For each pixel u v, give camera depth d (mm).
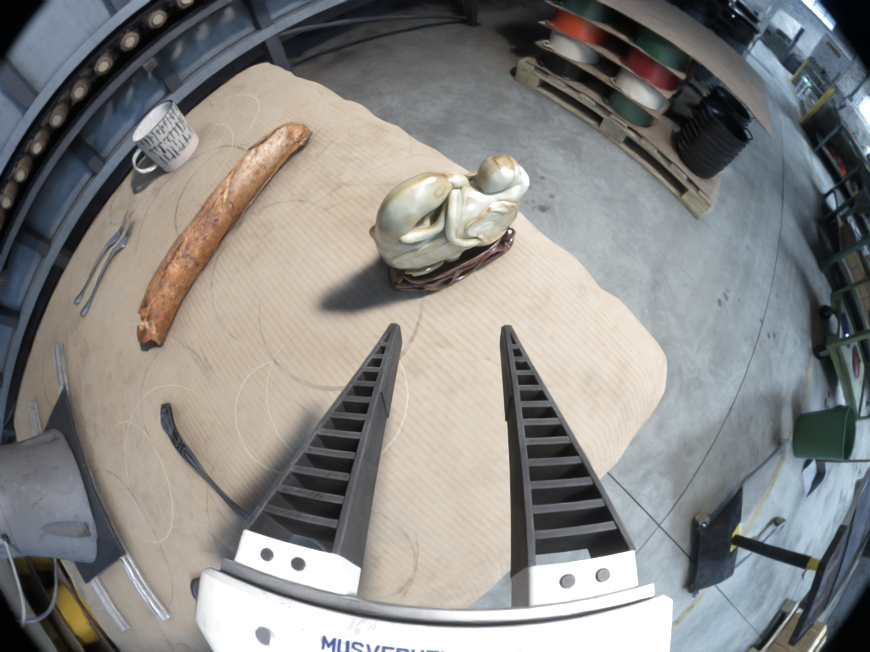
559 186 1208
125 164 967
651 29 626
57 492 177
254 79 416
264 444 281
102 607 192
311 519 84
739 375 1004
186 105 1040
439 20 1584
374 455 119
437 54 1452
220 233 315
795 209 1229
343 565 77
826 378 939
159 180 370
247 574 73
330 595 72
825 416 680
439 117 1308
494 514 263
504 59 1436
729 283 1101
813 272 1109
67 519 174
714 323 1061
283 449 280
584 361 291
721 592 743
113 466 270
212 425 285
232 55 830
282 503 95
